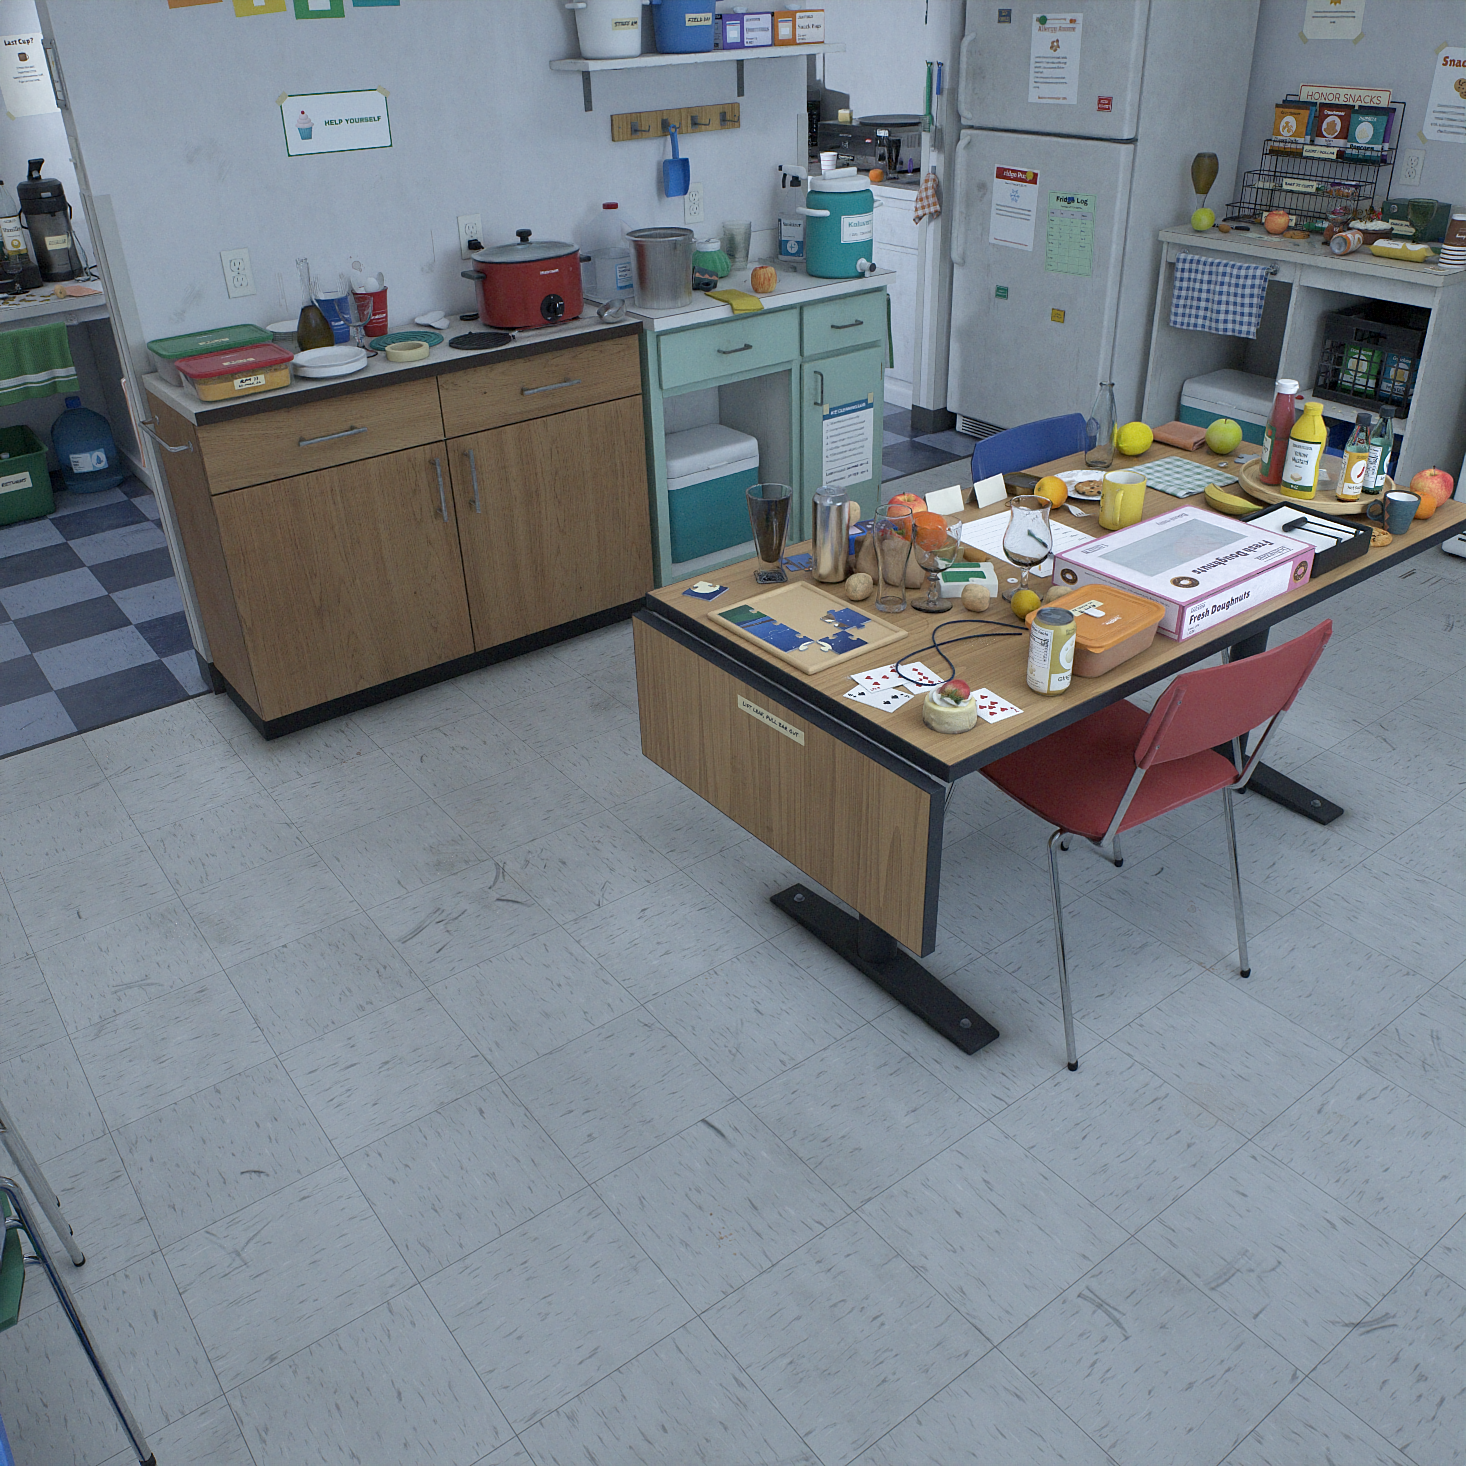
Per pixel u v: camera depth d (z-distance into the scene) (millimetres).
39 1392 1804
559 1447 1723
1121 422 4826
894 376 5709
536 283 3335
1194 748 2031
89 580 4349
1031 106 4492
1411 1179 2052
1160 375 4703
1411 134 4222
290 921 2724
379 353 3246
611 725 3392
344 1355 1849
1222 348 4871
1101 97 4253
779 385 3961
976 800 3037
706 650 2189
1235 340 4901
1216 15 4273
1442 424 4081
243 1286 1953
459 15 3277
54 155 4934
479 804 3089
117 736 3425
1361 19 4223
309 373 3024
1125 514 2478
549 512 3541
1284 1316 1852
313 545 3168
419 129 3333
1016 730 1869
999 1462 1685
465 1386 1804
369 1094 2292
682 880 2807
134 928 2718
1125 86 4172
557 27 3442
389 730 3407
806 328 3817
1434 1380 1754
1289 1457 1672
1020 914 2670
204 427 2899
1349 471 2477
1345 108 4284
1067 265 4596
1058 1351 1821
